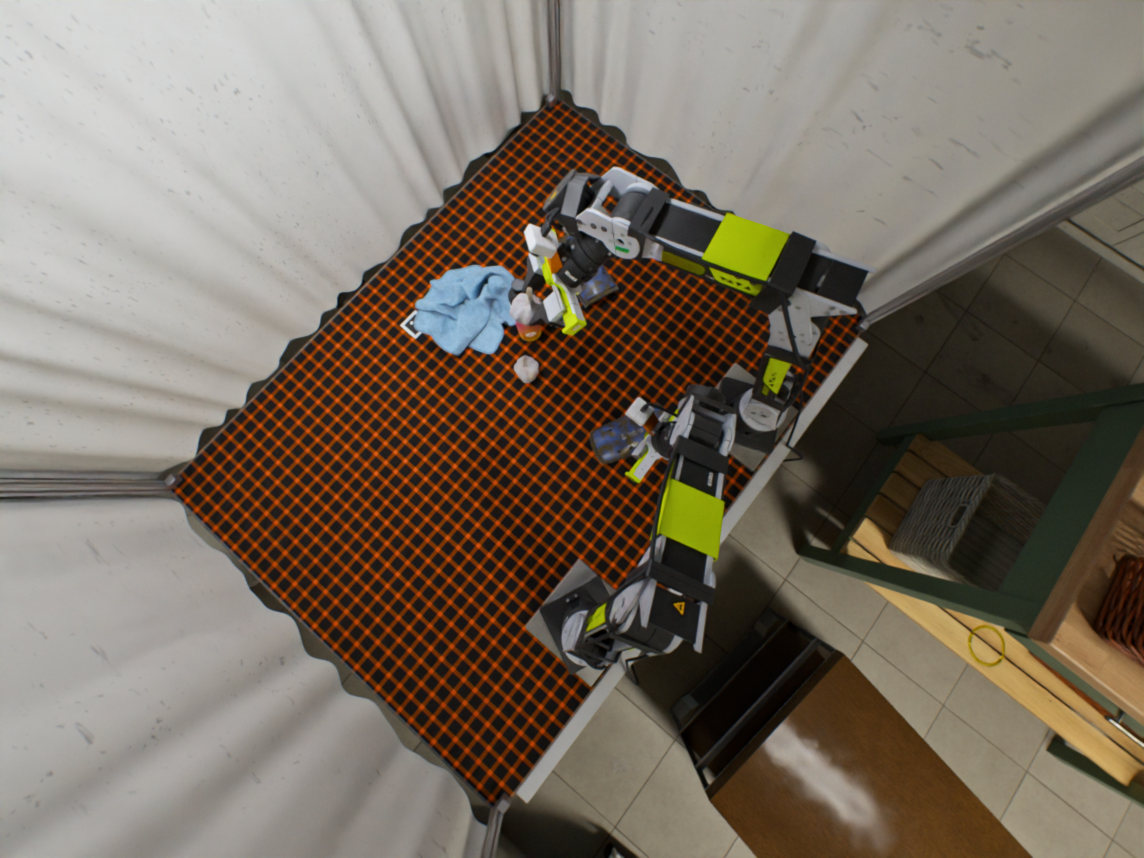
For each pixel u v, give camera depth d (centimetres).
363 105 63.6
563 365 85.0
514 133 100.2
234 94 49.8
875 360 172.9
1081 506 84.6
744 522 161.1
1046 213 52.9
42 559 54.7
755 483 81.3
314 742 61.1
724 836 142.5
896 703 150.1
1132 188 154.2
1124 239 167.0
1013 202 56.4
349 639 75.7
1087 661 69.6
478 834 68.5
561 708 73.9
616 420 81.9
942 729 148.7
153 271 56.9
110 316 54.8
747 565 158.3
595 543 78.9
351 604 76.8
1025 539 135.9
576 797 144.4
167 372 67.1
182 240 55.8
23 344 49.3
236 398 81.2
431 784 68.0
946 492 130.1
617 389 84.2
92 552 60.6
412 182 82.3
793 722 109.0
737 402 76.2
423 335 86.0
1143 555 72.6
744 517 161.4
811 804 105.6
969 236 63.1
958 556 137.5
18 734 39.3
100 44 39.1
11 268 44.3
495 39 75.4
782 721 109.1
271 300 72.8
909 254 72.5
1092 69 42.6
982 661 132.4
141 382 63.5
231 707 57.4
